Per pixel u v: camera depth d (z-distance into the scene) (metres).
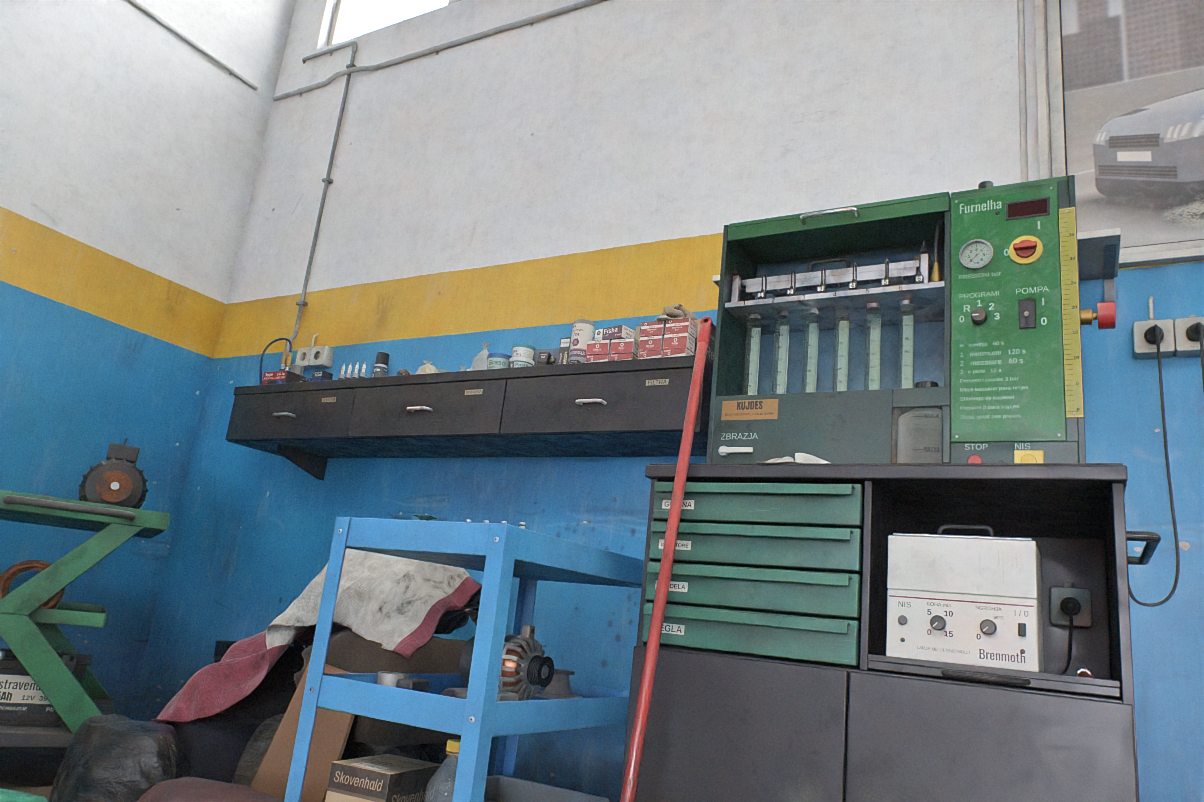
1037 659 1.372
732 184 2.788
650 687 1.481
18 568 2.333
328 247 3.716
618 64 3.179
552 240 3.100
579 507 2.734
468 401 2.661
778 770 1.478
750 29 2.925
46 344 3.272
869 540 1.527
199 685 2.214
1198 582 1.899
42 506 2.275
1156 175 2.154
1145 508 1.986
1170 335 2.014
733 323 2.030
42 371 3.256
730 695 1.554
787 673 1.516
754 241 2.068
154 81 3.697
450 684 1.863
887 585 1.513
